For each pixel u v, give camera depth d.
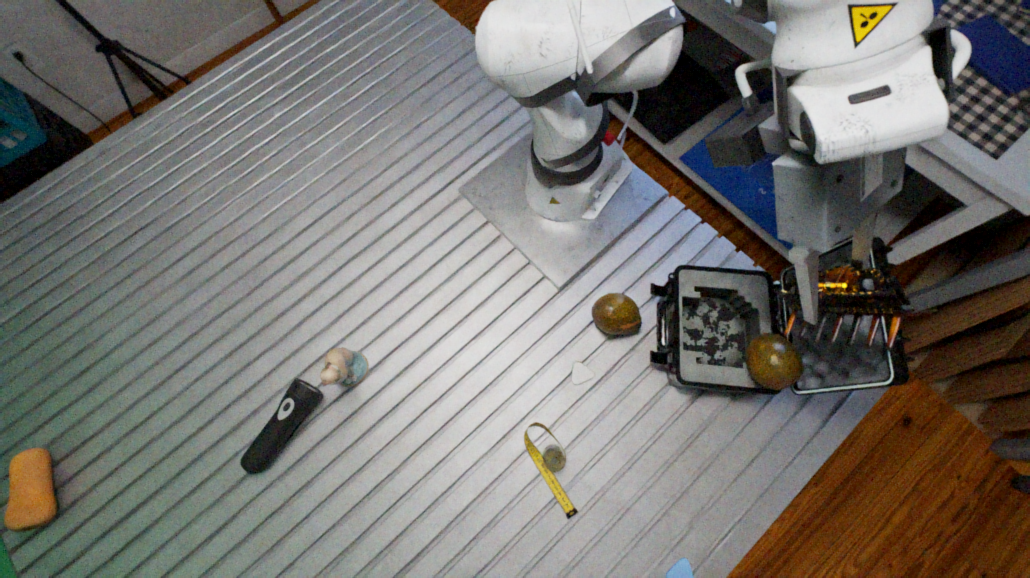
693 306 0.769
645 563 0.654
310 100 0.995
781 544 1.312
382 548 0.682
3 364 0.830
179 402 0.779
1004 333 1.137
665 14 0.489
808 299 0.422
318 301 0.828
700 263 0.808
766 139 0.387
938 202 1.650
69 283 0.874
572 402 0.739
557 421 0.741
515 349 0.775
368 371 0.781
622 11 0.487
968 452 1.364
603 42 0.495
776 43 0.311
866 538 1.304
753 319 0.723
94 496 0.734
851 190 0.343
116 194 0.940
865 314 0.425
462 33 1.036
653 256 0.818
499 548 0.673
